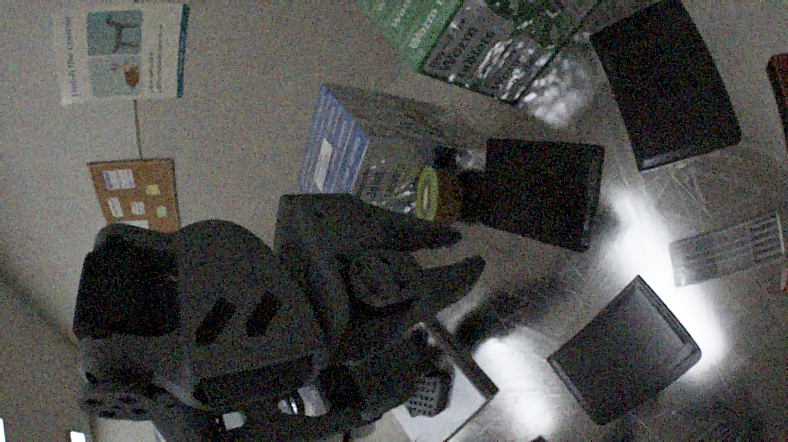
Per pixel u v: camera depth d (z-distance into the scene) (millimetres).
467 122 262
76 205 1130
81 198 1124
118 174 1160
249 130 1391
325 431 189
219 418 181
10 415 653
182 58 958
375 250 101
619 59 141
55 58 618
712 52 89
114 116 961
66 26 569
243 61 1104
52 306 1498
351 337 93
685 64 105
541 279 210
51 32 538
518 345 227
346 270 92
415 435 330
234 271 84
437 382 272
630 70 137
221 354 64
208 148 1353
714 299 103
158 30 818
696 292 114
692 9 91
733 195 94
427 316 123
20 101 604
